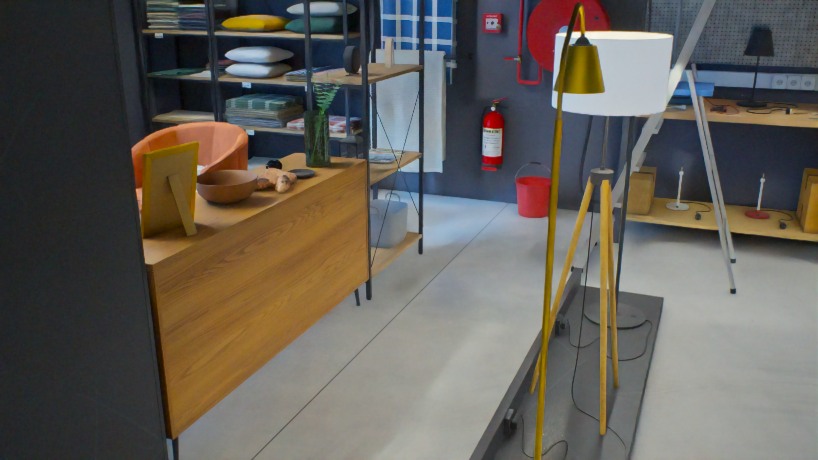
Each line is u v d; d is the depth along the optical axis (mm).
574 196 5651
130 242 2303
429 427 2929
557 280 4358
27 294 1972
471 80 5696
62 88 1996
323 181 3407
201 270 2650
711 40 4959
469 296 4139
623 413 2914
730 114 4464
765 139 5030
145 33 6170
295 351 3530
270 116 5969
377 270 4135
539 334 3341
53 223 2022
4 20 1814
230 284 2826
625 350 3408
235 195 2982
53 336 2069
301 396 3148
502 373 3330
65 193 2048
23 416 2008
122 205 2253
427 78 5444
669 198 5385
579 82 1957
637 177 4961
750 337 3663
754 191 5152
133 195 2288
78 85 2045
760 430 2910
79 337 2158
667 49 2407
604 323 2695
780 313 3925
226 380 2878
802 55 4783
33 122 1925
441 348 3556
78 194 2090
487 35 5548
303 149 6456
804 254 4764
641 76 2374
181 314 2576
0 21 1804
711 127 5138
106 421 2301
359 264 3884
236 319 2891
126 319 2328
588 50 1951
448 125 5876
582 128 5478
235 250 2829
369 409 3052
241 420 2978
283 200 3105
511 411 2765
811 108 4667
